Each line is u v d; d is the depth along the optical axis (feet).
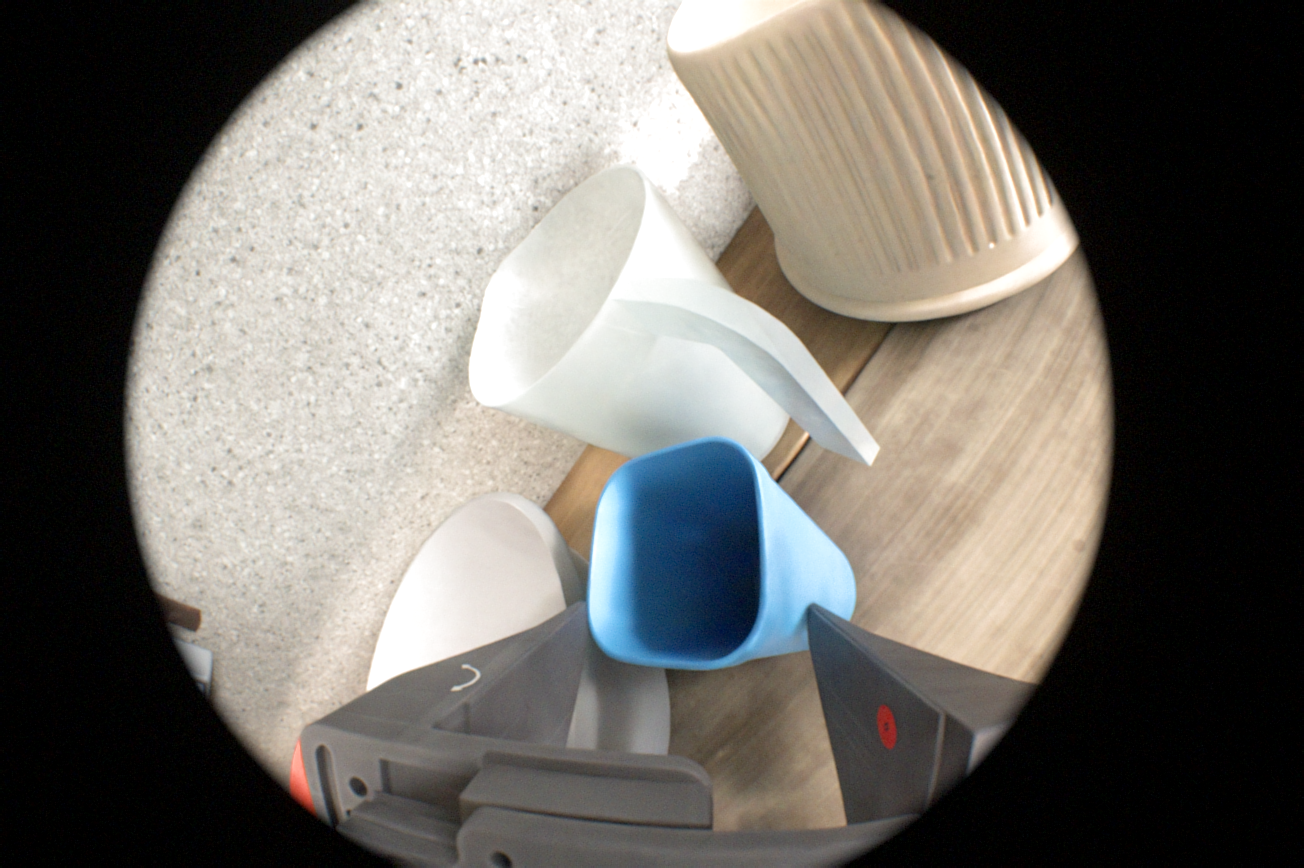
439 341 0.870
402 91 0.647
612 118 0.817
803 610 0.386
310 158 0.632
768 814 0.506
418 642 0.917
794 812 0.487
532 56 0.706
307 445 0.837
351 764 0.174
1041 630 0.388
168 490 0.732
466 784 0.171
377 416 0.880
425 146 0.703
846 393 0.683
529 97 0.737
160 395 0.662
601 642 0.416
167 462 0.712
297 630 1.010
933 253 0.486
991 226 0.434
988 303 0.499
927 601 0.492
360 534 0.979
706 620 0.547
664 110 0.852
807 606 0.394
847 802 0.271
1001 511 0.470
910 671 0.230
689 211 0.985
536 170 0.804
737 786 0.552
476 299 0.866
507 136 0.754
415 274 0.794
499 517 0.811
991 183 0.392
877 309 0.596
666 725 0.630
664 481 0.515
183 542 0.786
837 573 0.488
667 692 0.669
